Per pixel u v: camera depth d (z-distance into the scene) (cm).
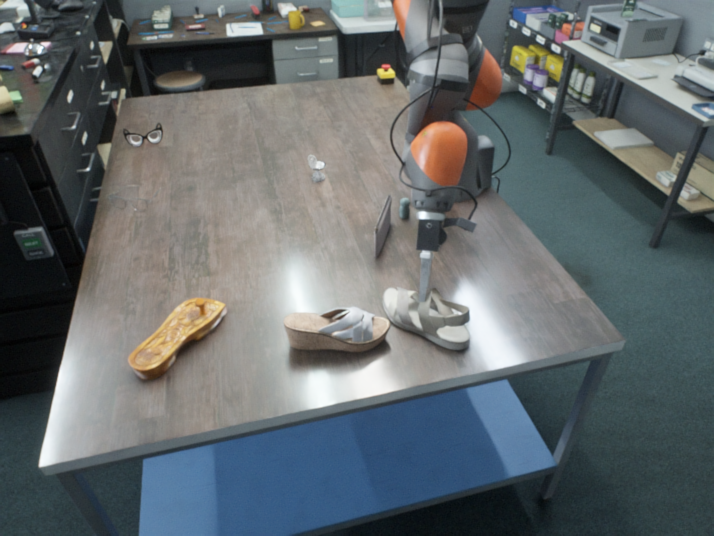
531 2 420.2
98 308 137.9
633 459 190.6
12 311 187.7
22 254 173.4
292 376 120.9
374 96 249.5
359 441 170.2
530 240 161.6
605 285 264.3
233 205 176.2
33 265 176.8
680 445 195.0
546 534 170.1
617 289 262.0
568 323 134.3
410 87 125.8
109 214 171.8
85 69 224.9
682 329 240.9
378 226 148.9
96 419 111.8
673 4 311.7
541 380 218.2
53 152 168.4
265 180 188.9
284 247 158.5
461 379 121.9
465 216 171.6
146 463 163.9
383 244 159.8
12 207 163.3
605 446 194.7
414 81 123.1
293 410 113.8
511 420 176.5
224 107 239.0
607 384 216.7
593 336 130.8
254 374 121.3
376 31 358.1
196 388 118.2
